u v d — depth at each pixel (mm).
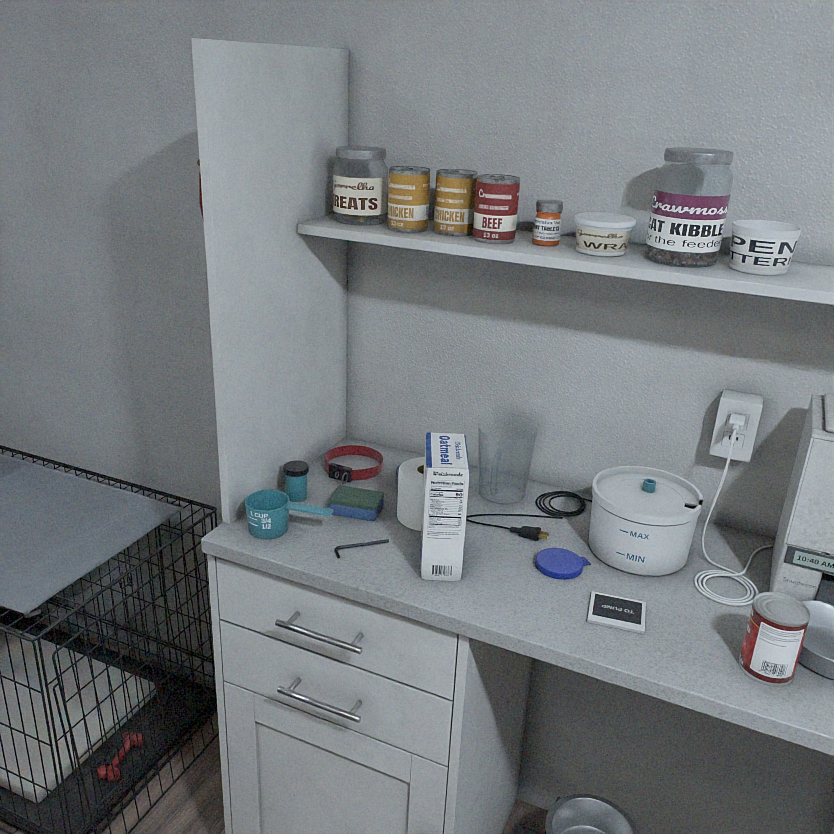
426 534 1341
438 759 1434
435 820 1491
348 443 1858
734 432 1403
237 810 1735
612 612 1308
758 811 1787
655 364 1534
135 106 1818
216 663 1596
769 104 1312
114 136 1870
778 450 1496
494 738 1663
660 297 1487
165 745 2106
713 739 1770
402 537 1499
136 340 2065
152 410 2129
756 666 1179
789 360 1434
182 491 2189
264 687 1561
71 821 1951
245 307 1422
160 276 1959
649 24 1343
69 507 2056
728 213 1392
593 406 1615
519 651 1258
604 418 1614
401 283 1696
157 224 1908
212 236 1304
